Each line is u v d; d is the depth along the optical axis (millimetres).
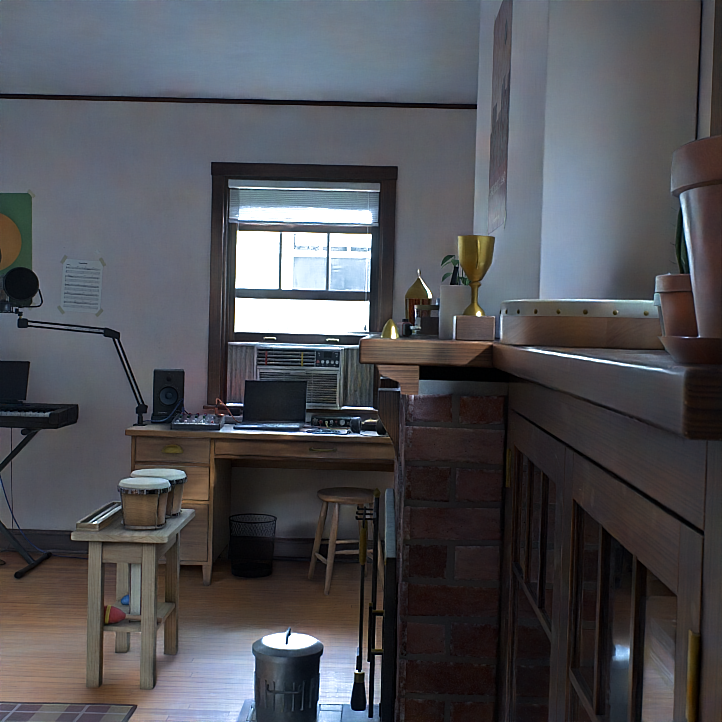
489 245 1838
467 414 1774
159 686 3551
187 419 5040
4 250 5508
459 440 1775
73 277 5505
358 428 4935
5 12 4013
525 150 2059
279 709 3183
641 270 1817
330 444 4886
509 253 2284
